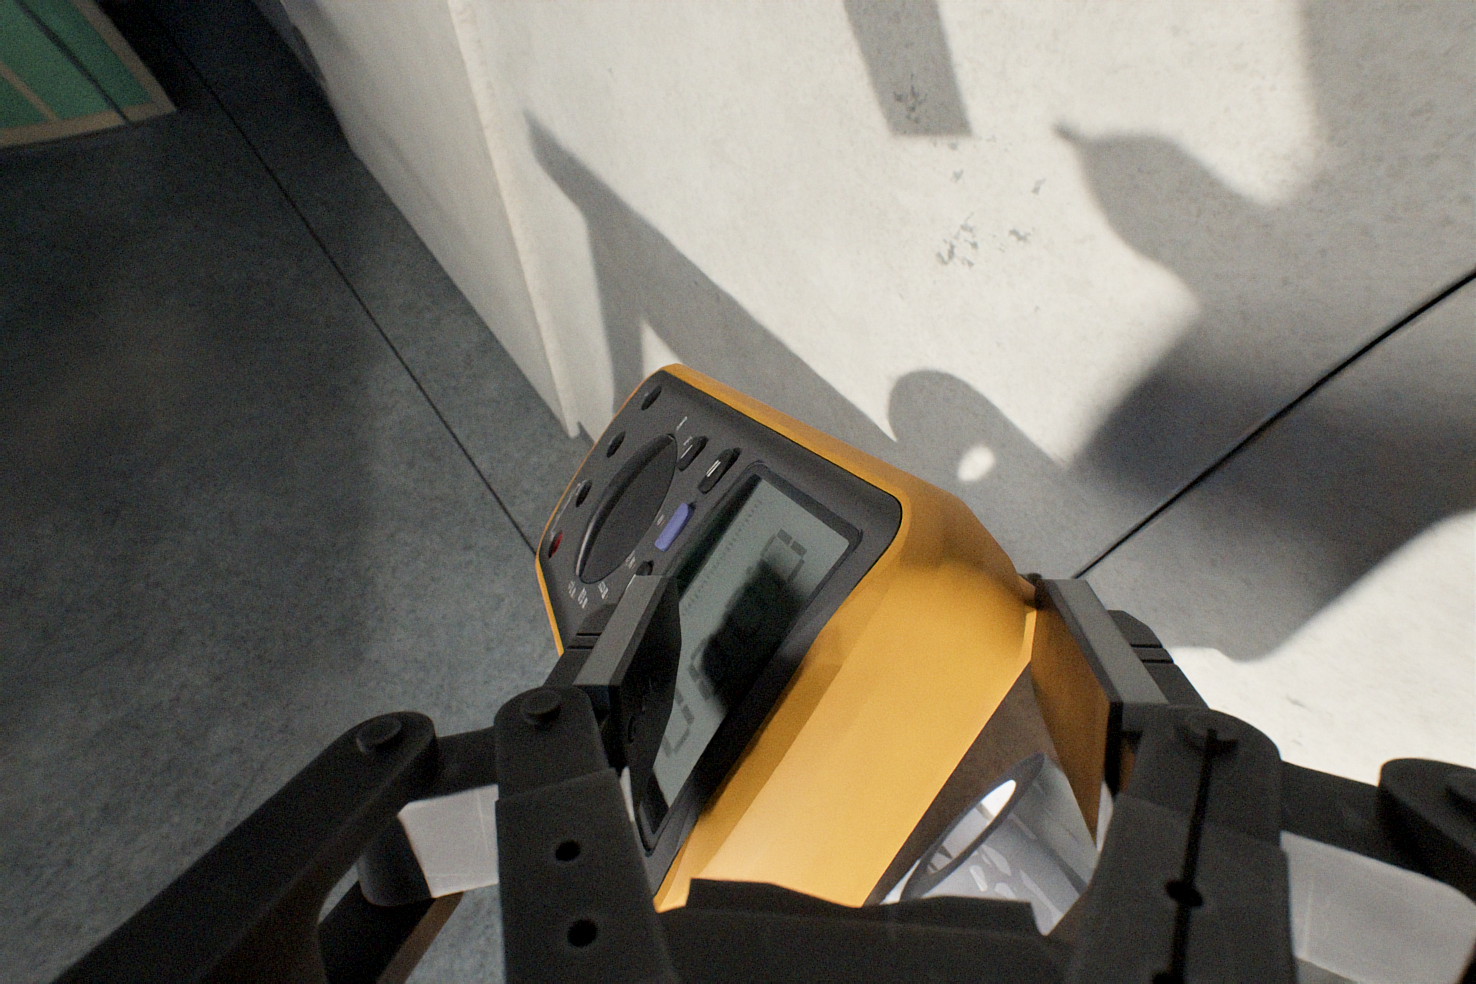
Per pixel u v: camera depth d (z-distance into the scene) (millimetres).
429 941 97
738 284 637
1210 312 317
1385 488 301
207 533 1405
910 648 114
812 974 65
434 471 1478
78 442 1478
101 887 1164
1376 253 264
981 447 485
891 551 116
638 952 61
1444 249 253
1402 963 82
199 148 1829
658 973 59
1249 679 408
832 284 524
